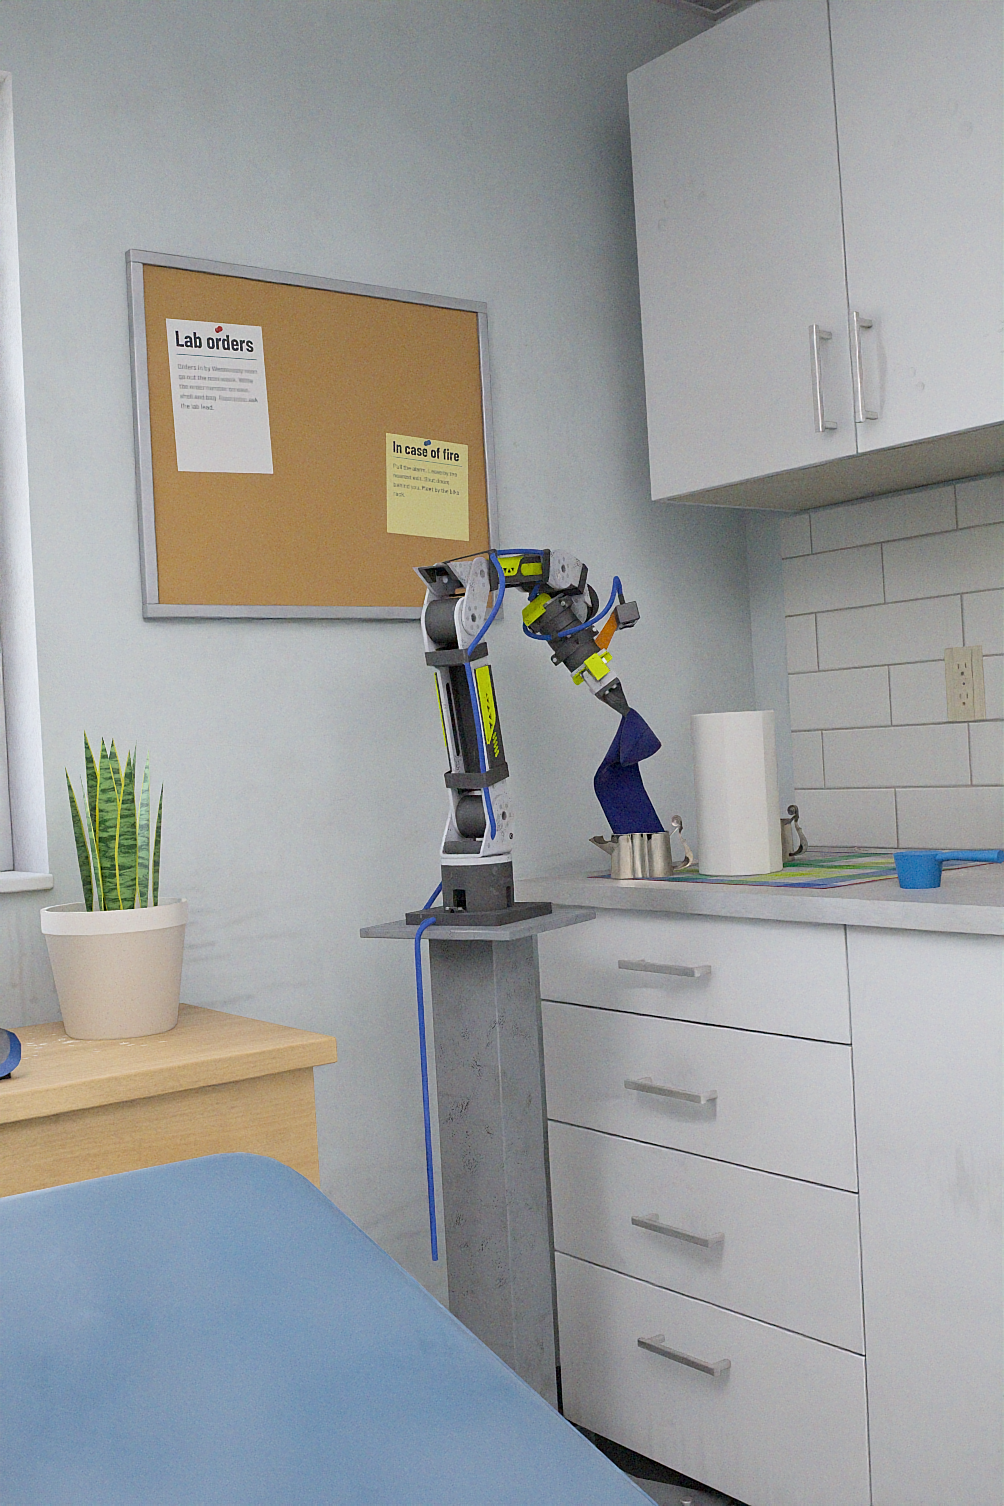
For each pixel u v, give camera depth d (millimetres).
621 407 2656
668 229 2463
